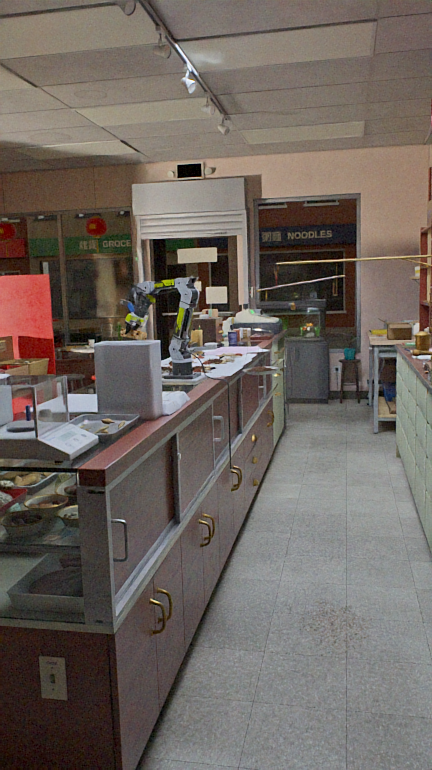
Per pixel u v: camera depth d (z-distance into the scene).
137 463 1.795
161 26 3.712
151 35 3.937
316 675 2.313
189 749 1.961
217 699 2.195
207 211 7.700
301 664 2.383
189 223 7.864
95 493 1.564
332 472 4.807
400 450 4.743
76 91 5.024
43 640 1.651
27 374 5.022
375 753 1.920
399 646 2.481
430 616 2.696
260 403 4.554
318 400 7.605
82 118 5.810
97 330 8.812
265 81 4.921
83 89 4.980
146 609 1.866
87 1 3.475
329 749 1.943
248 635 2.592
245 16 3.729
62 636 1.639
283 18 3.774
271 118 6.010
